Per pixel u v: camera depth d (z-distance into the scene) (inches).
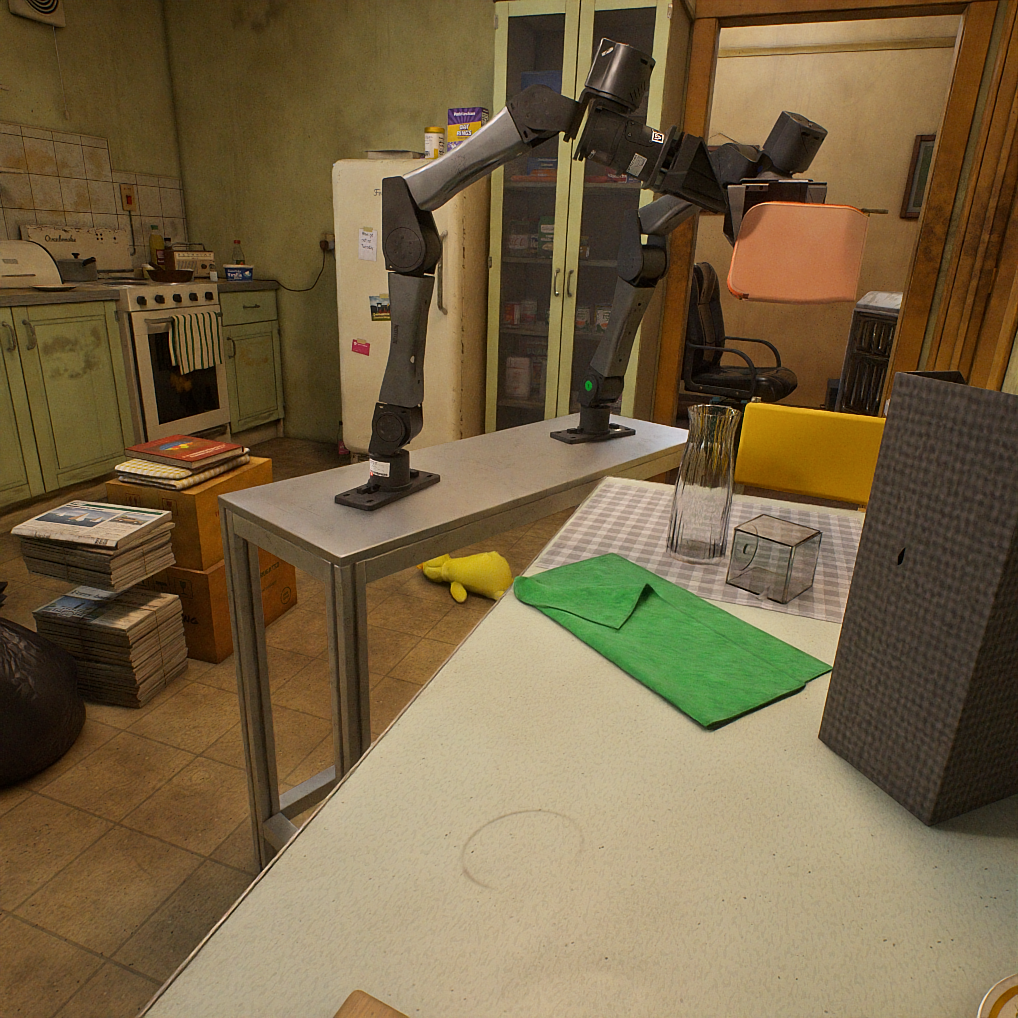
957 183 112.27
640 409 129.06
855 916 18.37
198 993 15.91
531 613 32.82
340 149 146.57
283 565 90.72
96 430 123.61
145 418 131.48
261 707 49.97
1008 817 21.83
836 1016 15.93
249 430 162.99
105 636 71.04
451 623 91.35
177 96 155.88
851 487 62.04
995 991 15.91
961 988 16.65
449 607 95.32
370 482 46.22
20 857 55.21
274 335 162.89
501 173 118.90
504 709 25.99
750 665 29.02
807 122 42.23
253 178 155.41
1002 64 100.85
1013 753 21.86
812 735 25.22
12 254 118.09
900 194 178.05
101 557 67.73
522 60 123.01
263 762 51.02
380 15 135.85
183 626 80.57
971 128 110.20
